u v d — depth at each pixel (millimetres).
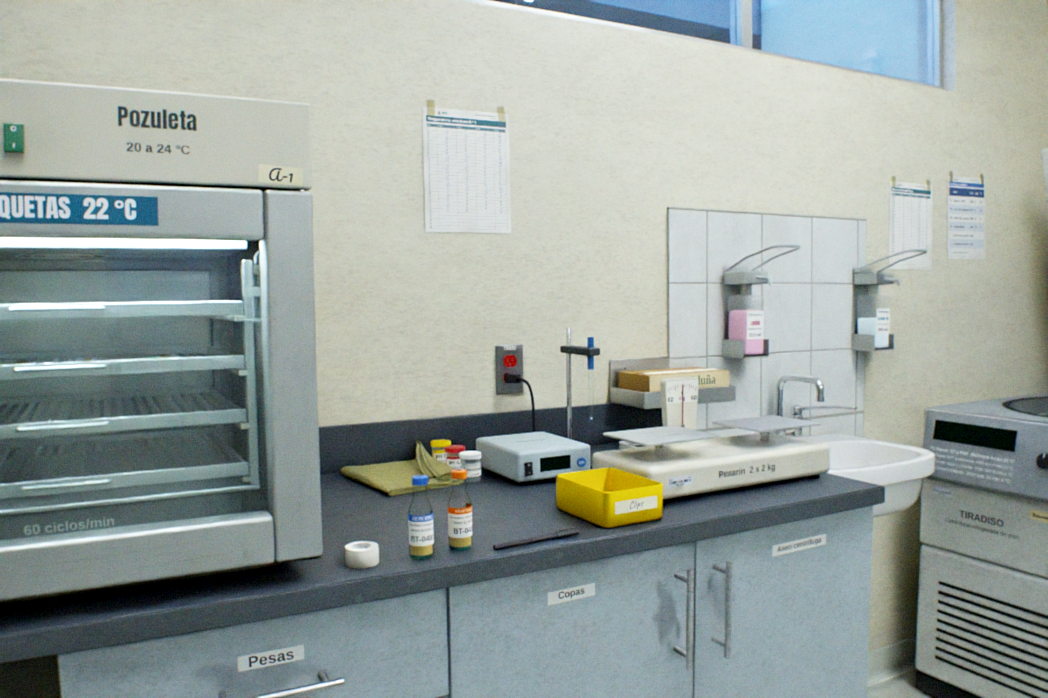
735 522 1381
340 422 1766
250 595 1014
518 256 1947
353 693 1105
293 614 1039
